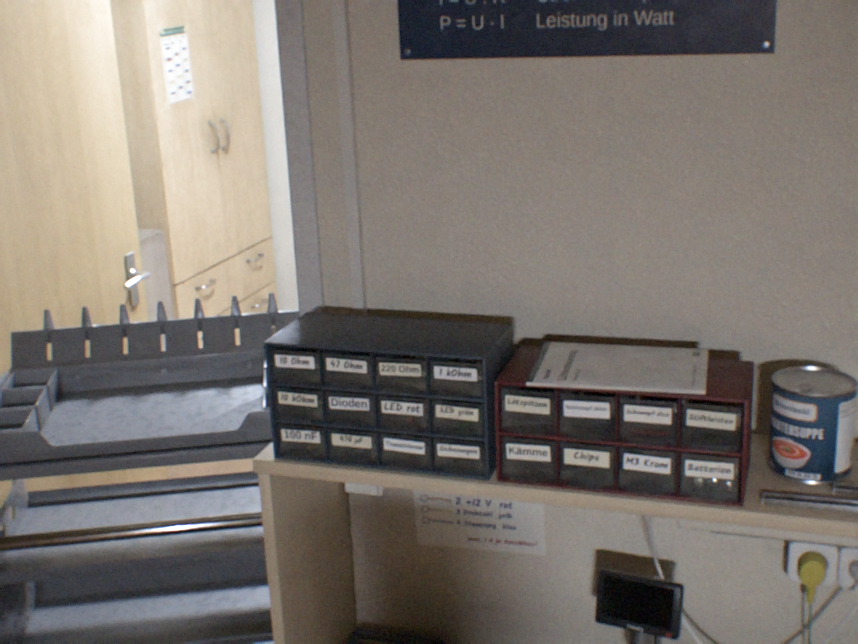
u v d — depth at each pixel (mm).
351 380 1477
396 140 1613
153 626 2359
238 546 2238
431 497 1768
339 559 1777
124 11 4539
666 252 1537
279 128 5536
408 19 1549
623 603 1542
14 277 2660
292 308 5813
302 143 1651
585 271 1582
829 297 1486
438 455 1469
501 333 1459
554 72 1514
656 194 1519
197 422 2203
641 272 1557
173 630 2341
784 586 1627
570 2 1474
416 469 1453
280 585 1575
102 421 2229
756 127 1452
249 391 2356
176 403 2307
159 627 2354
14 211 2649
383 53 1581
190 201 4924
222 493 2472
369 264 1685
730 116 1459
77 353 2413
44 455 2065
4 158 2606
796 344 1518
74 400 2348
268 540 1555
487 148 1574
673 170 1502
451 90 1566
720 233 1507
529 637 1789
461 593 1805
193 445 2097
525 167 1565
